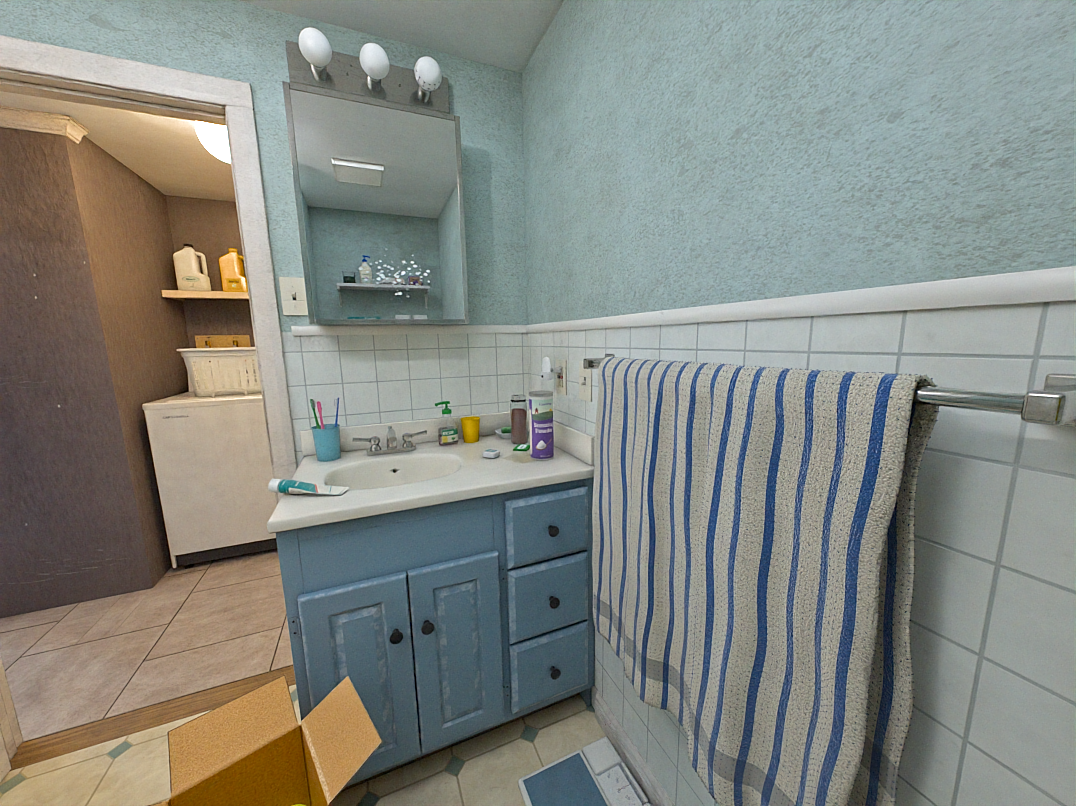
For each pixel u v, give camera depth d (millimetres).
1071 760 383
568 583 1162
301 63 1151
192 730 764
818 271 558
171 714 1313
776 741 599
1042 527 388
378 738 738
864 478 440
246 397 2144
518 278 1526
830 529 489
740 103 647
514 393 1587
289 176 1202
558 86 1189
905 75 454
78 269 1734
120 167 2044
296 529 877
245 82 1119
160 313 2317
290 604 894
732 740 638
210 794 733
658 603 811
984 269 410
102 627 1727
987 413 416
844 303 524
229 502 2171
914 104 449
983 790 443
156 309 2276
